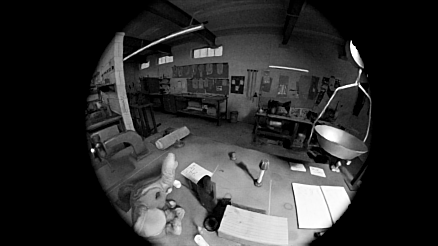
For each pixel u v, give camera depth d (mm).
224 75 3350
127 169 431
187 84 4001
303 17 1355
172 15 1393
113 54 908
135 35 2053
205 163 577
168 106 3961
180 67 3767
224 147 745
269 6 1315
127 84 5066
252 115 3491
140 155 539
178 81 4123
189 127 2979
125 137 452
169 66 4038
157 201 197
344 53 1750
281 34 2319
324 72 2244
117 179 352
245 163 598
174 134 744
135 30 1791
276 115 2052
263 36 2517
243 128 3153
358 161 1525
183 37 2867
